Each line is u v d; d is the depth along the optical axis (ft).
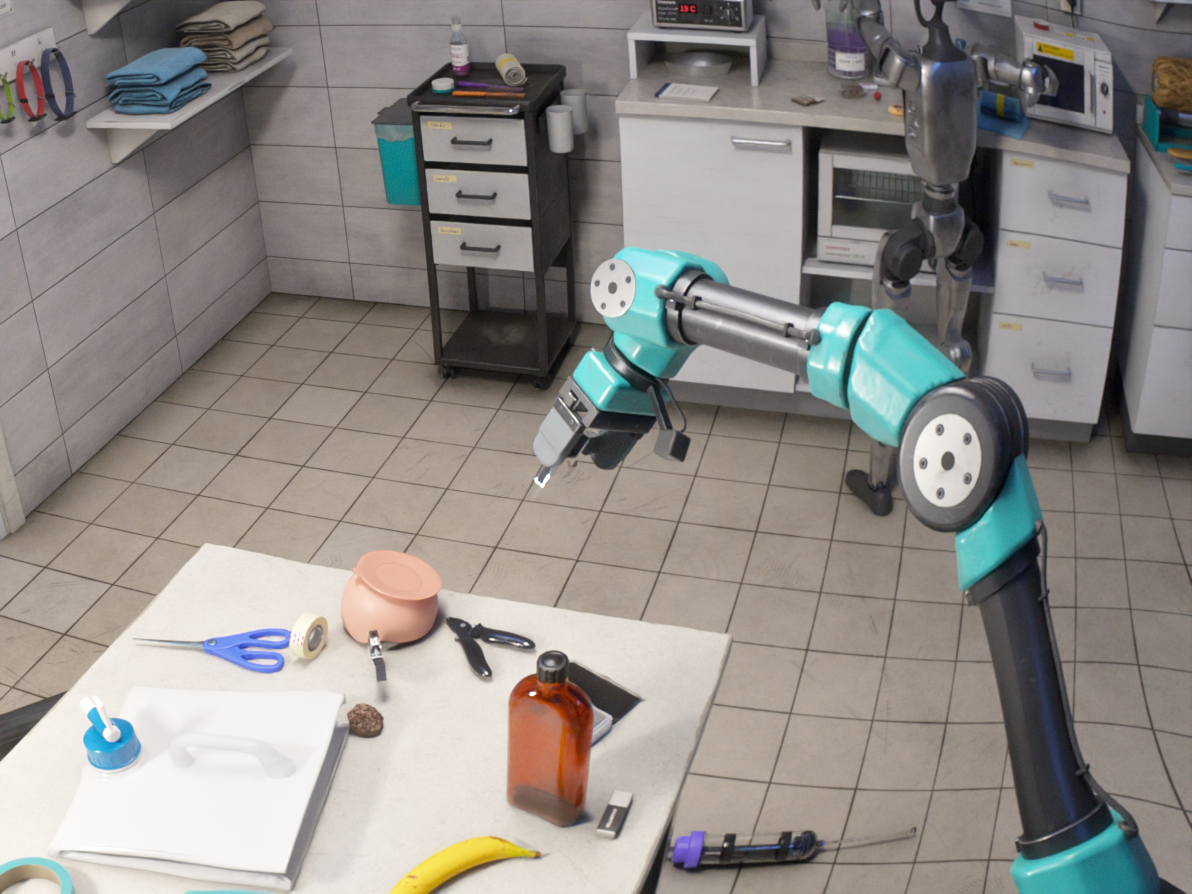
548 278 12.685
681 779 3.937
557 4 11.389
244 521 10.620
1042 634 2.195
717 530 9.182
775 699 7.357
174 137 12.674
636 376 3.680
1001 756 5.857
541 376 11.587
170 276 12.837
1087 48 7.395
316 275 14.217
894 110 8.645
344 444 11.441
